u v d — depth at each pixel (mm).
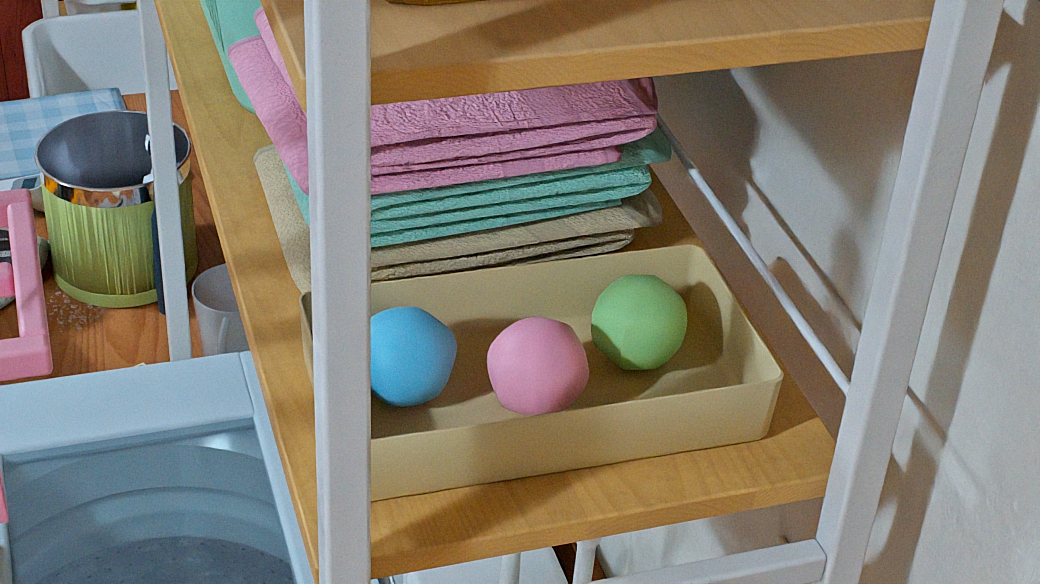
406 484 835
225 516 1644
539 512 841
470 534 825
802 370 1037
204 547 1720
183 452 1616
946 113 721
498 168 942
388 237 949
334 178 644
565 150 951
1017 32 763
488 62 661
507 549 834
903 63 867
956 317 849
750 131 1064
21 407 1586
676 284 977
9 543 1449
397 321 868
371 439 810
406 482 835
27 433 1557
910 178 748
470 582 1371
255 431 1597
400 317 870
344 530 758
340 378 704
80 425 1570
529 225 983
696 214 1172
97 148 2056
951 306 853
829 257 980
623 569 1446
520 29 684
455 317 943
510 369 863
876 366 805
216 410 1600
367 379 709
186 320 1707
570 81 679
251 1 1070
